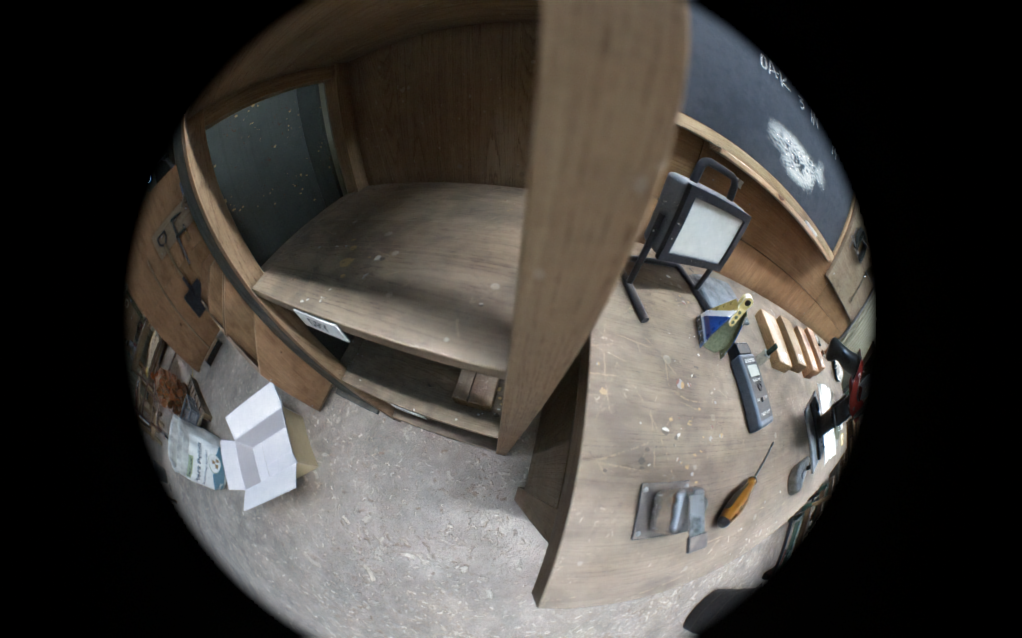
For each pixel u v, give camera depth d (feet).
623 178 0.191
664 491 0.497
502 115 1.076
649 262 1.334
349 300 0.780
